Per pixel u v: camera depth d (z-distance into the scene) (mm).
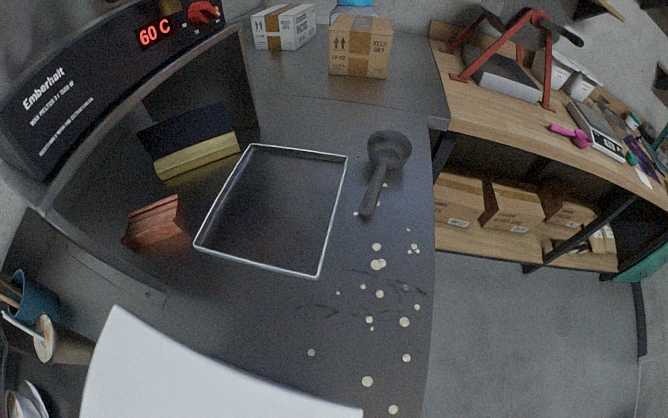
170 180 356
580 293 1074
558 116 556
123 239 256
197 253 285
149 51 164
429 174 377
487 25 736
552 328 974
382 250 299
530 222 1030
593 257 1023
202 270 273
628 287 1037
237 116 416
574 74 617
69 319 201
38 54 71
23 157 73
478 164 1367
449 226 1144
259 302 256
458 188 1054
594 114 531
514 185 1086
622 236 996
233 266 279
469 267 1210
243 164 372
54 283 225
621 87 633
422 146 416
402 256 294
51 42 76
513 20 434
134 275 193
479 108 516
